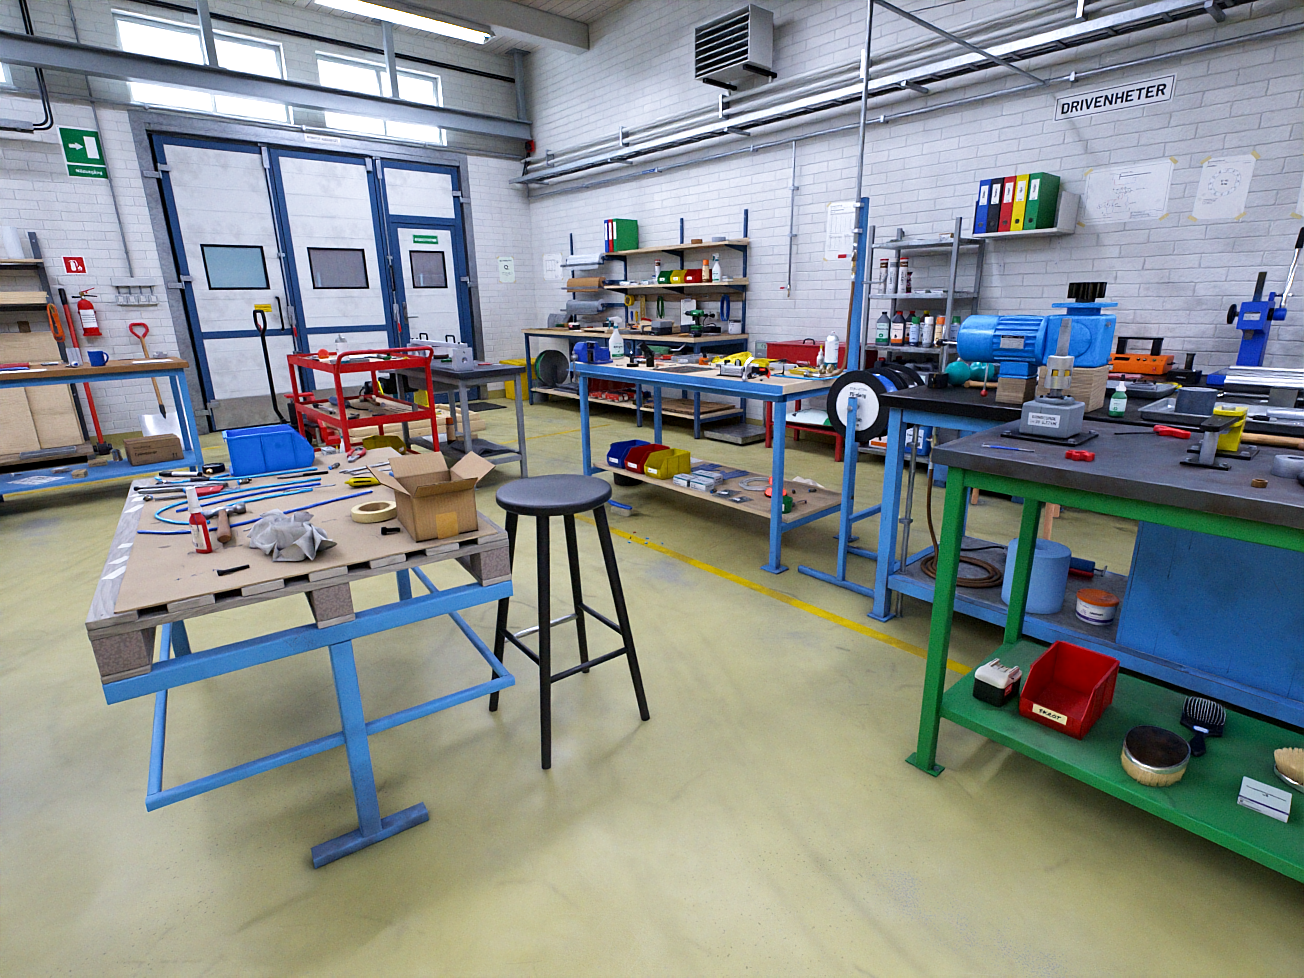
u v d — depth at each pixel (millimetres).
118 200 5853
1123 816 1645
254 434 2146
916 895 1440
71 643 2576
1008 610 2089
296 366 7049
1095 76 3865
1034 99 4114
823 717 2048
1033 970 1278
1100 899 1423
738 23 5262
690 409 6180
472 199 7932
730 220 6076
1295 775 1443
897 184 4859
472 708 2124
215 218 6339
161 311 6206
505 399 8552
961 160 4499
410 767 1861
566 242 8006
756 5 5435
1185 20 3530
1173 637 1956
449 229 7827
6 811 1725
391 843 1602
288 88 6341
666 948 1333
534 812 1691
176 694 2228
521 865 1534
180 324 6313
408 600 1543
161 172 6006
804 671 2299
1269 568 1761
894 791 1740
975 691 1790
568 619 2178
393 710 2121
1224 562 1830
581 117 7344
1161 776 1459
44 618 2786
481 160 7909
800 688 2200
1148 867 1500
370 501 1857
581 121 7358
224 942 1362
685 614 2723
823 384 3033
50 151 5514
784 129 5470
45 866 1554
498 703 2148
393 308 7556
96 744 1982
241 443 2130
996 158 4337
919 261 4850
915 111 4598
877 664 2334
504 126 7804
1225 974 1264
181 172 6104
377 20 6754
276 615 2776
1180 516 1274
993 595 2415
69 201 5649
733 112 5725
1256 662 1821
